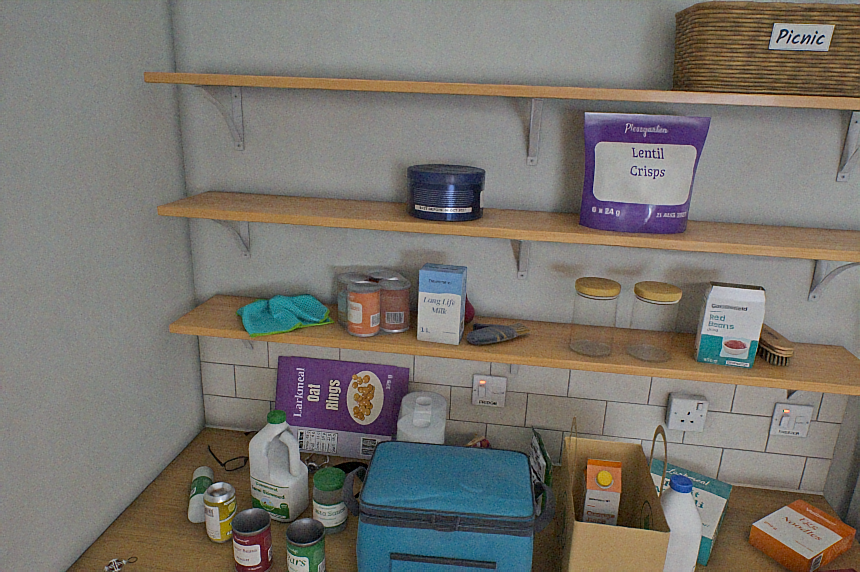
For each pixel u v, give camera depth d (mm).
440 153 1451
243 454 1636
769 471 1566
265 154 1510
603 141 1245
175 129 1496
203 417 1753
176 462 1591
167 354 1540
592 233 1234
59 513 1199
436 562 1106
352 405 1635
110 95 1251
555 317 1532
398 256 1541
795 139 1336
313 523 1237
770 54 1101
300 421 1654
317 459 1617
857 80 1102
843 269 1317
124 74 1290
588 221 1289
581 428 1603
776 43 1091
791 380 1259
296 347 1649
